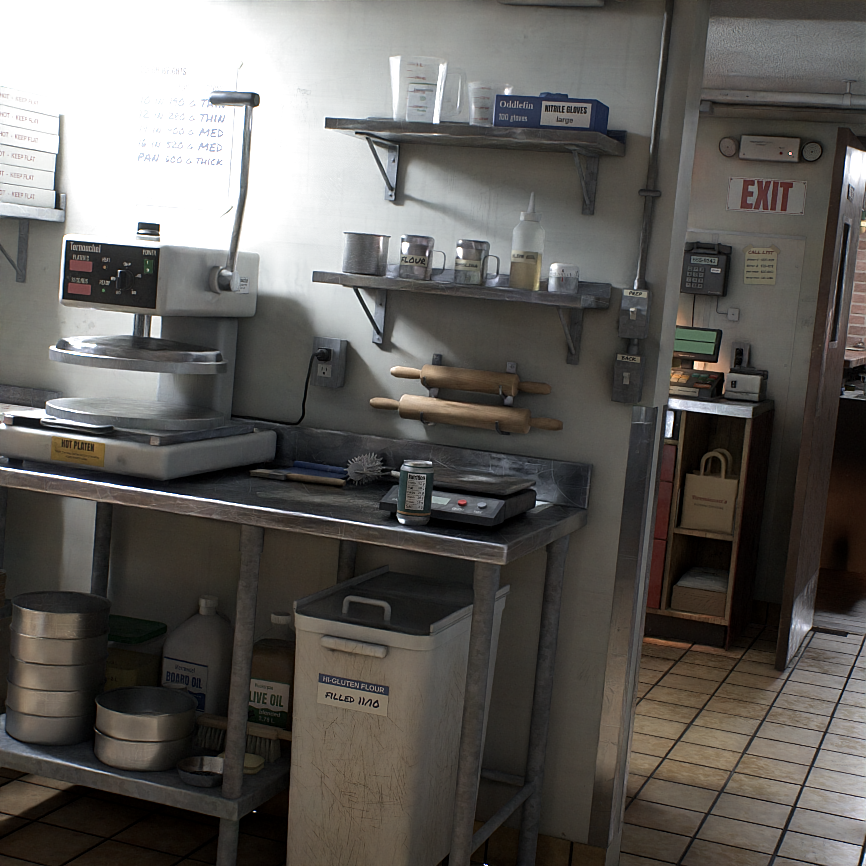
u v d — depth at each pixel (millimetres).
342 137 3497
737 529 5791
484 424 3363
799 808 4089
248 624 3032
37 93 3636
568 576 3381
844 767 4494
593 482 3346
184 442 3189
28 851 3340
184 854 3399
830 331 5598
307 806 3019
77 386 3795
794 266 6231
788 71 4905
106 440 3138
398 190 3458
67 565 3843
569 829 3423
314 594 3079
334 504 3084
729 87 5392
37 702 3273
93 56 3712
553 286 3150
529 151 3344
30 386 3844
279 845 3499
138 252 3166
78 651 3281
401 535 2863
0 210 3526
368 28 3456
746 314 6313
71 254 3223
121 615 3797
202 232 3642
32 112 3629
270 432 3540
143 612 3774
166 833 3511
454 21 3383
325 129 3511
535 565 3407
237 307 3469
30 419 3275
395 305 3481
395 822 2956
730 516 5845
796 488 5521
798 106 5739
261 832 3569
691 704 5030
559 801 3426
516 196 3362
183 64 3626
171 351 3200
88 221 3750
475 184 3393
